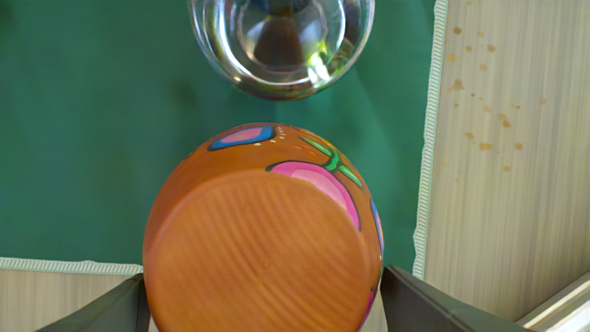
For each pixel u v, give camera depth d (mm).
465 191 219
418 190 218
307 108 215
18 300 220
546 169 219
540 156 219
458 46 215
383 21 213
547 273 222
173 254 121
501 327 92
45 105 214
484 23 215
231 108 215
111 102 214
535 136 218
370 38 214
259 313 122
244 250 121
